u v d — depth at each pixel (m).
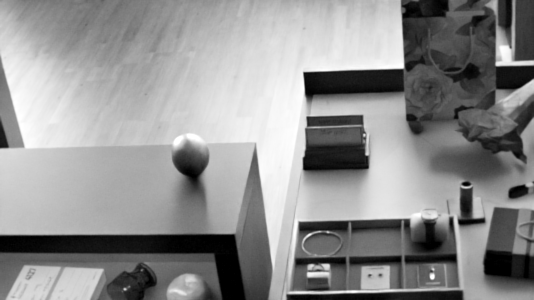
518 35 3.439
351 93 2.034
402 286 1.485
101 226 1.422
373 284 1.506
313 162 1.800
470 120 1.741
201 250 1.399
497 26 4.201
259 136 3.636
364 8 4.481
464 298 1.472
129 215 1.438
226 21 4.513
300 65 4.072
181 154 1.478
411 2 1.774
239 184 1.477
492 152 1.746
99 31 4.577
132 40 4.451
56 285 1.624
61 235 1.414
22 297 1.605
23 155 1.614
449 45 1.817
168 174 1.520
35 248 1.435
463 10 1.868
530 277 1.488
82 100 4.019
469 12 1.869
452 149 1.819
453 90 1.869
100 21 4.674
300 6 4.568
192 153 1.475
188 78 4.079
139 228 1.409
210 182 1.490
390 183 1.748
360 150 1.774
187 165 1.473
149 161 1.557
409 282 1.509
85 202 1.478
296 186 1.771
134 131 3.761
